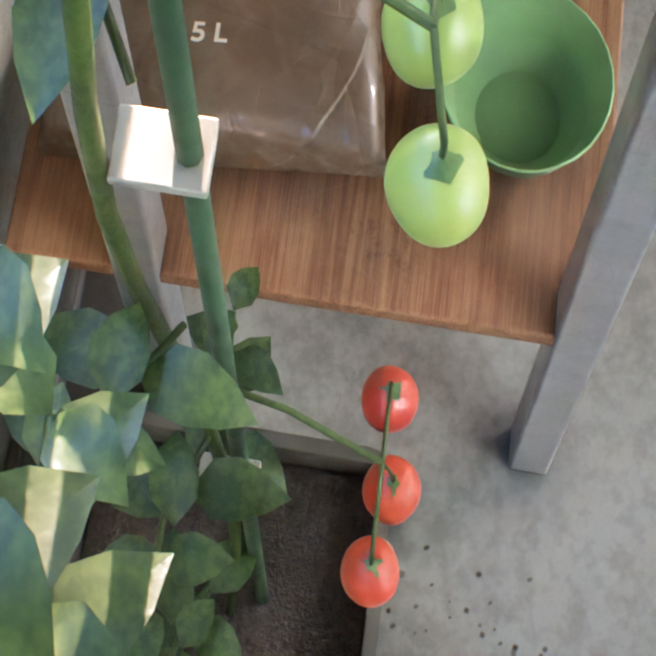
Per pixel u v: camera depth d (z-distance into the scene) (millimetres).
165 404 585
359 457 1059
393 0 355
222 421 587
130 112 488
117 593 385
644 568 1257
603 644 1238
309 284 1033
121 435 370
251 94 993
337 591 1060
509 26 1062
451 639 1240
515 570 1257
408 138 381
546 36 1063
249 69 997
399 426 703
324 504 1079
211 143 485
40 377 365
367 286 1033
